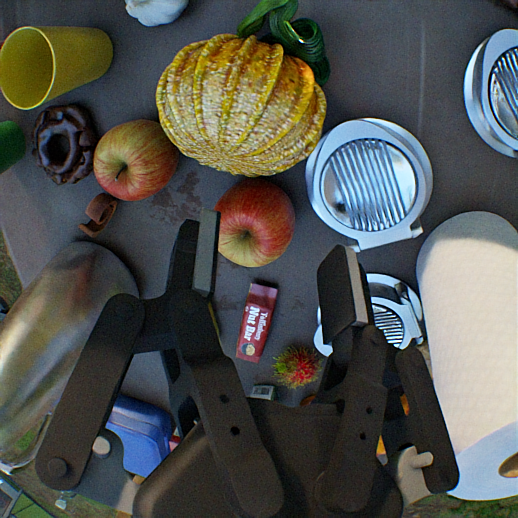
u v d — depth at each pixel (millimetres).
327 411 110
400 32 261
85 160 378
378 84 291
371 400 109
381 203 321
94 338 95
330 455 100
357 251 346
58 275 382
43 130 354
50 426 77
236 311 461
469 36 245
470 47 250
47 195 437
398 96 292
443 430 117
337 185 322
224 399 97
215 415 90
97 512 4739
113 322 100
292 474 93
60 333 343
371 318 143
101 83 344
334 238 380
